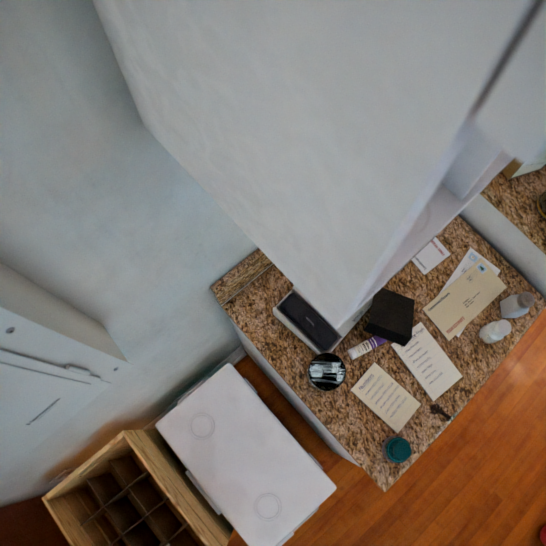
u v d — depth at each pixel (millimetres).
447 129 101
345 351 929
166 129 339
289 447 1223
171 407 1511
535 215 883
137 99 351
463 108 92
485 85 84
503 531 1406
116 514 1084
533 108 78
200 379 1537
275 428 1244
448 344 930
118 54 303
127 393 1033
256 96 174
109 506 1084
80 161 379
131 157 428
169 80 249
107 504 1068
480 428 1557
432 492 1473
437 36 84
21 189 349
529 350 1670
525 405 1584
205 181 350
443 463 1512
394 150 125
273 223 275
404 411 870
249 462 1207
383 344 933
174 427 1246
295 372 913
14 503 1016
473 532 1411
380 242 173
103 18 270
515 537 1396
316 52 122
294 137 172
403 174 130
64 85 304
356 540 1416
